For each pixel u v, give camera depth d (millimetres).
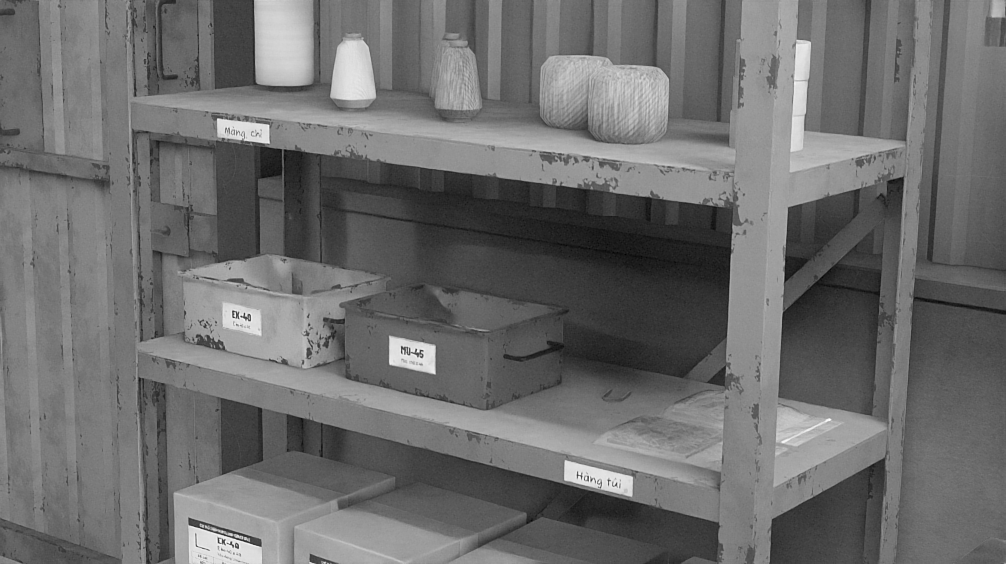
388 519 2876
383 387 2724
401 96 2967
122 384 2943
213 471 3964
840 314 2671
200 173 3834
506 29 3101
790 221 2809
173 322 3964
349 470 3118
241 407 3495
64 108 4109
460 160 2442
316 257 3244
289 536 2883
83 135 4060
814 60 2744
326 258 3291
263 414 3460
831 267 2629
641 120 2415
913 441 2633
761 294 2185
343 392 2693
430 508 2931
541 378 2710
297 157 3219
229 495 2978
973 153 2625
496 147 2401
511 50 3101
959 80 2604
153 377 2901
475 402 2614
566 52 3031
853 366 2672
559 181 2347
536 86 3062
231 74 3362
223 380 2802
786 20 2127
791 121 2174
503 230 3026
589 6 2988
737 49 2386
